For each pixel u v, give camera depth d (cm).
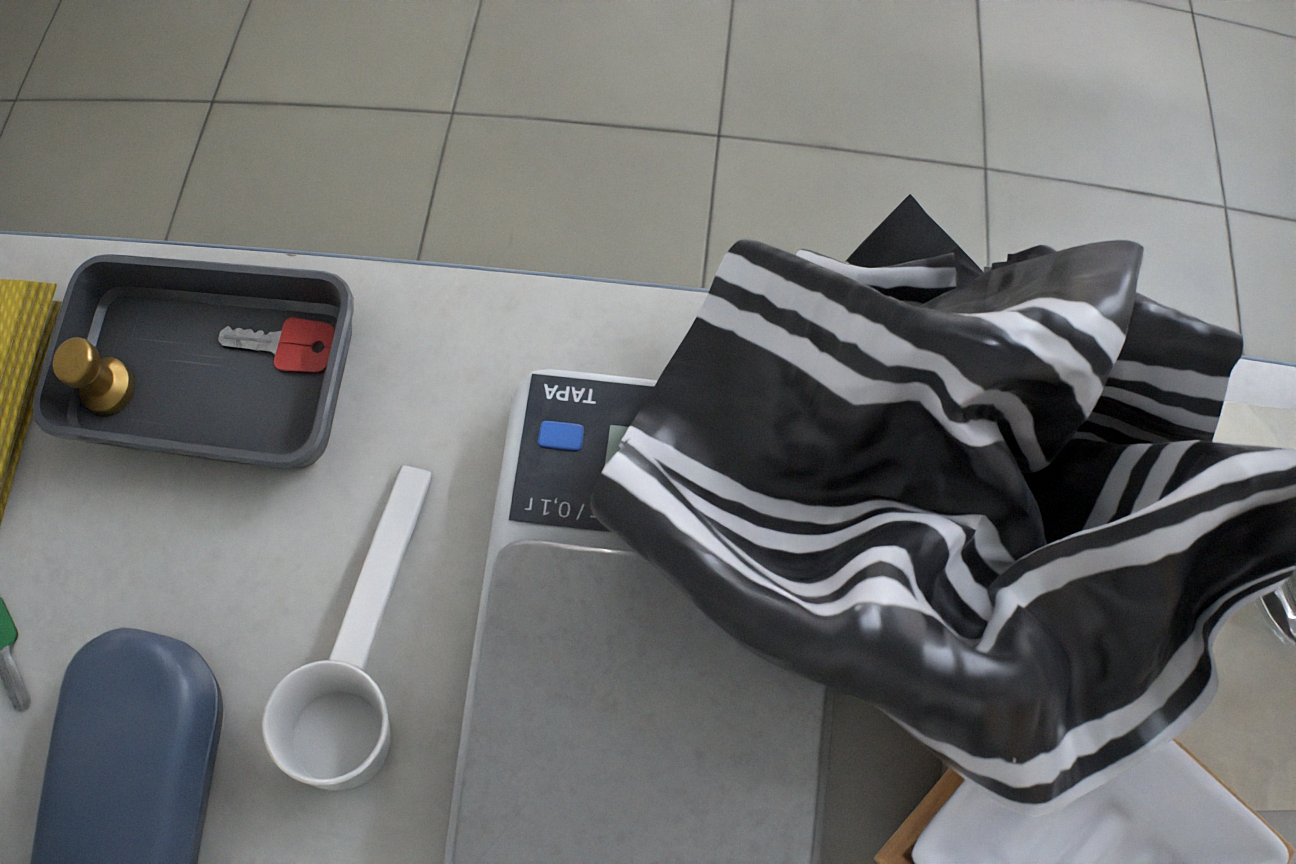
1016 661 28.2
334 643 36.9
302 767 34.4
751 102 151.4
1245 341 139.8
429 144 148.7
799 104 151.4
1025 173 148.1
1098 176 148.3
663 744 32.1
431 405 40.0
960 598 33.5
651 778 31.8
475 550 38.1
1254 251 144.7
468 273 41.8
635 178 146.9
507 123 149.9
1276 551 31.4
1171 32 158.3
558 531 35.8
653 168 147.4
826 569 31.8
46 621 36.9
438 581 37.7
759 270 35.8
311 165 147.5
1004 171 148.2
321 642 36.9
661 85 152.3
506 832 31.1
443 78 152.6
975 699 27.4
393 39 155.2
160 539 38.1
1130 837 32.6
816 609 29.2
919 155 148.8
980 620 33.8
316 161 147.8
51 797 31.3
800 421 34.6
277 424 39.2
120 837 31.0
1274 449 29.9
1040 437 34.0
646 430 36.1
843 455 34.1
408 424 39.7
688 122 150.1
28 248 42.3
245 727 35.8
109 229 144.2
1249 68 156.5
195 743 32.9
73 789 31.4
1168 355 33.3
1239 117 153.0
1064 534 36.0
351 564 37.9
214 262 39.3
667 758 32.0
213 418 39.3
